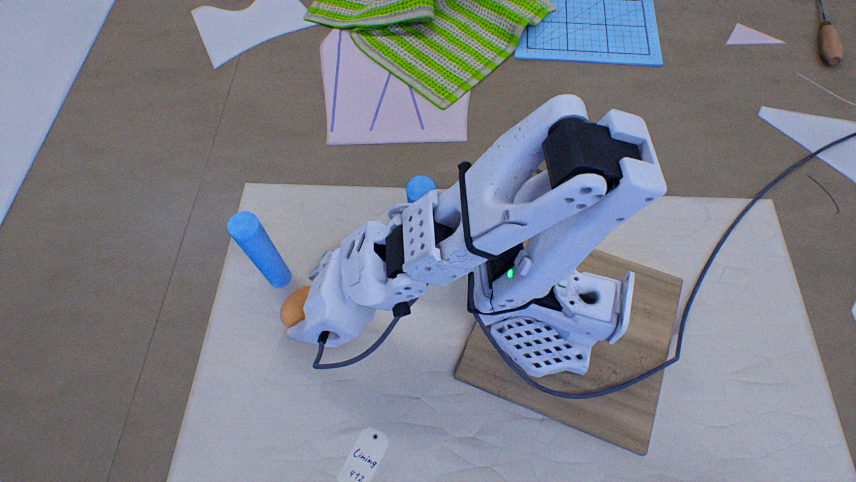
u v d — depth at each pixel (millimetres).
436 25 655
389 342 465
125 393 449
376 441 425
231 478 415
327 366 359
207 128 587
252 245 410
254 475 415
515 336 438
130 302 489
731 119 580
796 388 440
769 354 454
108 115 599
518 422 431
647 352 445
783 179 541
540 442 423
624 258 500
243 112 598
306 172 556
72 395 449
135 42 656
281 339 468
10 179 557
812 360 451
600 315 387
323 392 445
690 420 429
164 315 482
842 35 639
